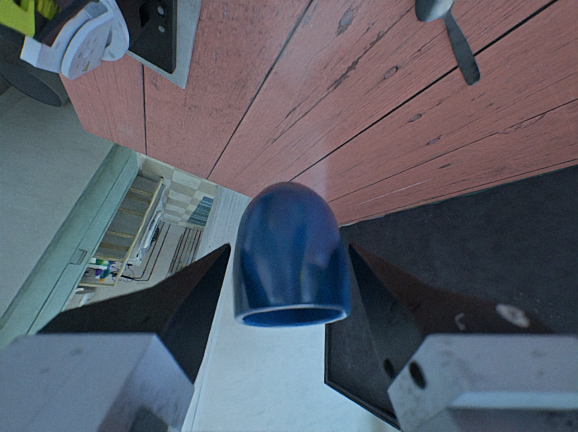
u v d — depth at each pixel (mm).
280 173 532
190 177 2087
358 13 218
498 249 453
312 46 252
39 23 95
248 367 693
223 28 244
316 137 396
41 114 1020
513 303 408
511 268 427
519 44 228
